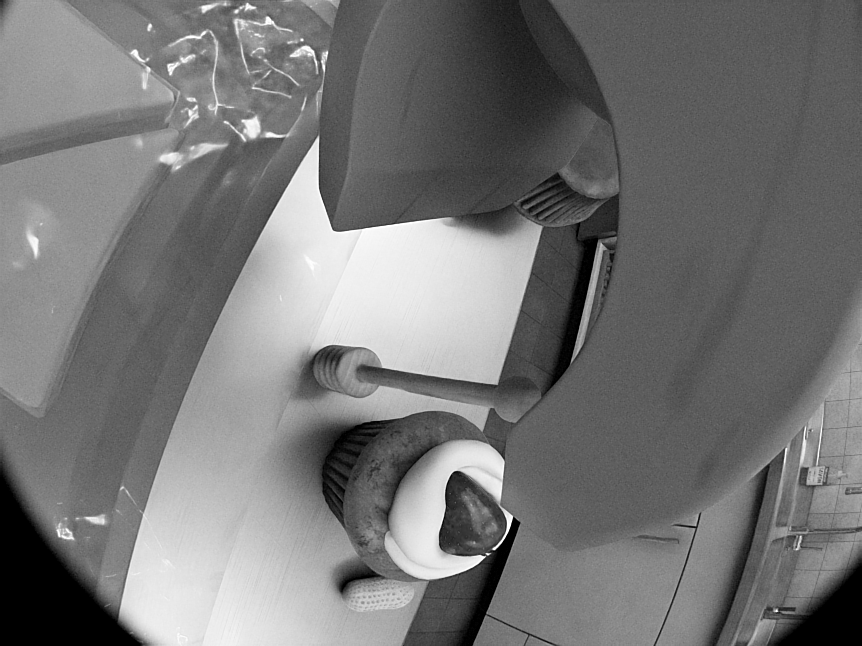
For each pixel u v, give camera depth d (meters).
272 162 0.131
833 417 1.162
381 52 0.071
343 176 0.089
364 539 0.132
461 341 0.240
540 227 0.299
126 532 0.079
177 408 0.100
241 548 0.142
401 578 0.136
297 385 0.177
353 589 0.158
